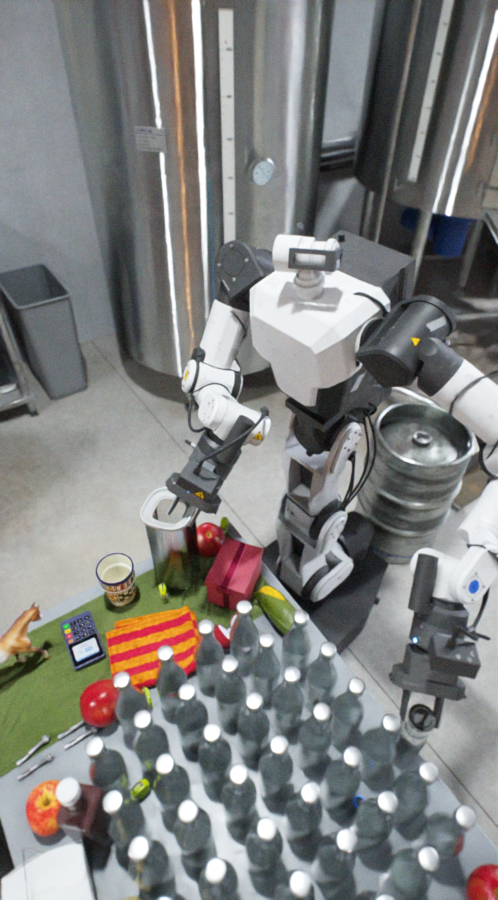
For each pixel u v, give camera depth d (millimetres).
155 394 3049
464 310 3831
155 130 1967
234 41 1799
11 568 2191
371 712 1094
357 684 908
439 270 4297
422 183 2565
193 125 1948
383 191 2437
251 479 2582
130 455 2684
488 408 933
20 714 1076
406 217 3389
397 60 2398
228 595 1199
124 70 1871
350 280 1058
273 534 2345
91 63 1924
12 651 1067
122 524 2367
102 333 3469
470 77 2225
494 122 2293
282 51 1888
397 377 966
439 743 1743
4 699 1096
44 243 2936
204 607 1257
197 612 1247
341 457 1359
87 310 3315
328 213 3961
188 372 1227
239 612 1004
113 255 2470
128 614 1240
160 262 2334
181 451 2713
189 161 2032
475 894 838
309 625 1230
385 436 2041
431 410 2106
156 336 2621
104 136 2081
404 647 1979
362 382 1173
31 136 2609
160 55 1810
